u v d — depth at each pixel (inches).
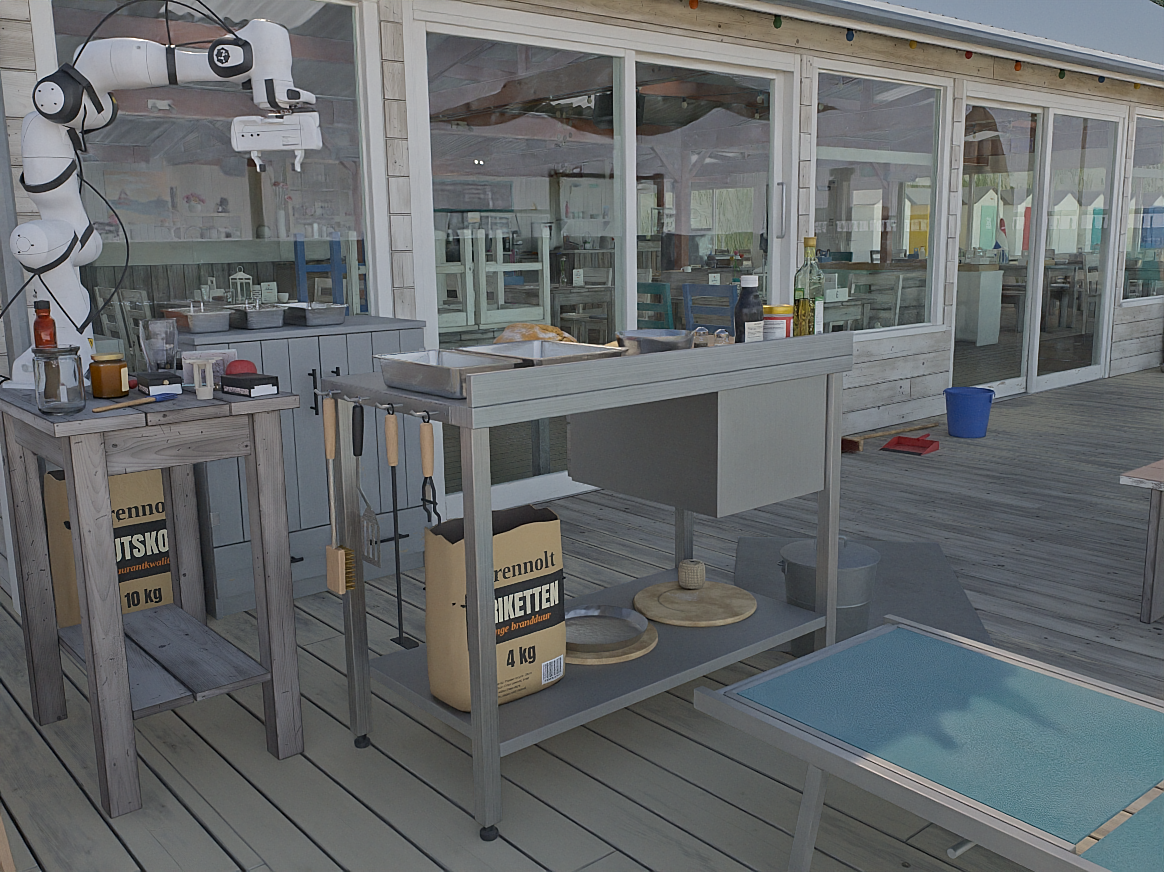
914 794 64.75
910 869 77.79
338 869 78.88
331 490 89.78
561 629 91.25
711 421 94.56
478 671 79.35
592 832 83.55
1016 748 69.86
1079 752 69.20
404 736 99.82
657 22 189.32
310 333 133.22
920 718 74.37
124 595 122.41
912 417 260.90
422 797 88.89
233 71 90.70
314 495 136.86
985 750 69.66
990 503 181.53
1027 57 248.24
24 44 124.94
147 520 123.13
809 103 219.69
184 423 86.67
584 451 108.89
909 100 382.50
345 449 92.12
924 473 204.65
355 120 364.22
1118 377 331.58
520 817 85.58
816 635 109.11
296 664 95.37
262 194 541.67
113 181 448.51
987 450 224.97
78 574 83.59
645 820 84.88
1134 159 478.89
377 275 160.07
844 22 202.55
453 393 78.19
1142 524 167.20
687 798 88.08
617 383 83.33
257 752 97.21
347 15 293.58
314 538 137.62
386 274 161.00
